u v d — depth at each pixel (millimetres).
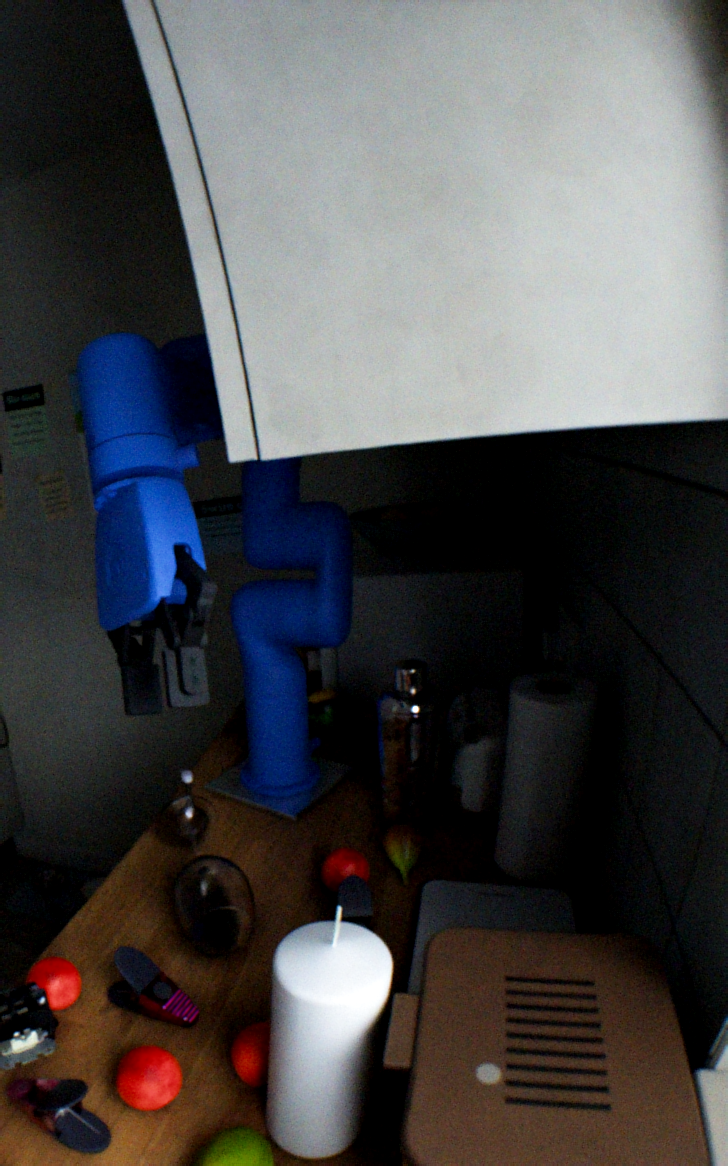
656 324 197
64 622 2036
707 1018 210
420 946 521
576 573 670
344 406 304
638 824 402
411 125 236
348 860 644
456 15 198
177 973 606
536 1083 228
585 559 619
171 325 1565
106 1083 488
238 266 314
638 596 430
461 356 261
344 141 258
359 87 242
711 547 276
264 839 802
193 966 610
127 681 494
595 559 574
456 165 231
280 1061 366
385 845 676
